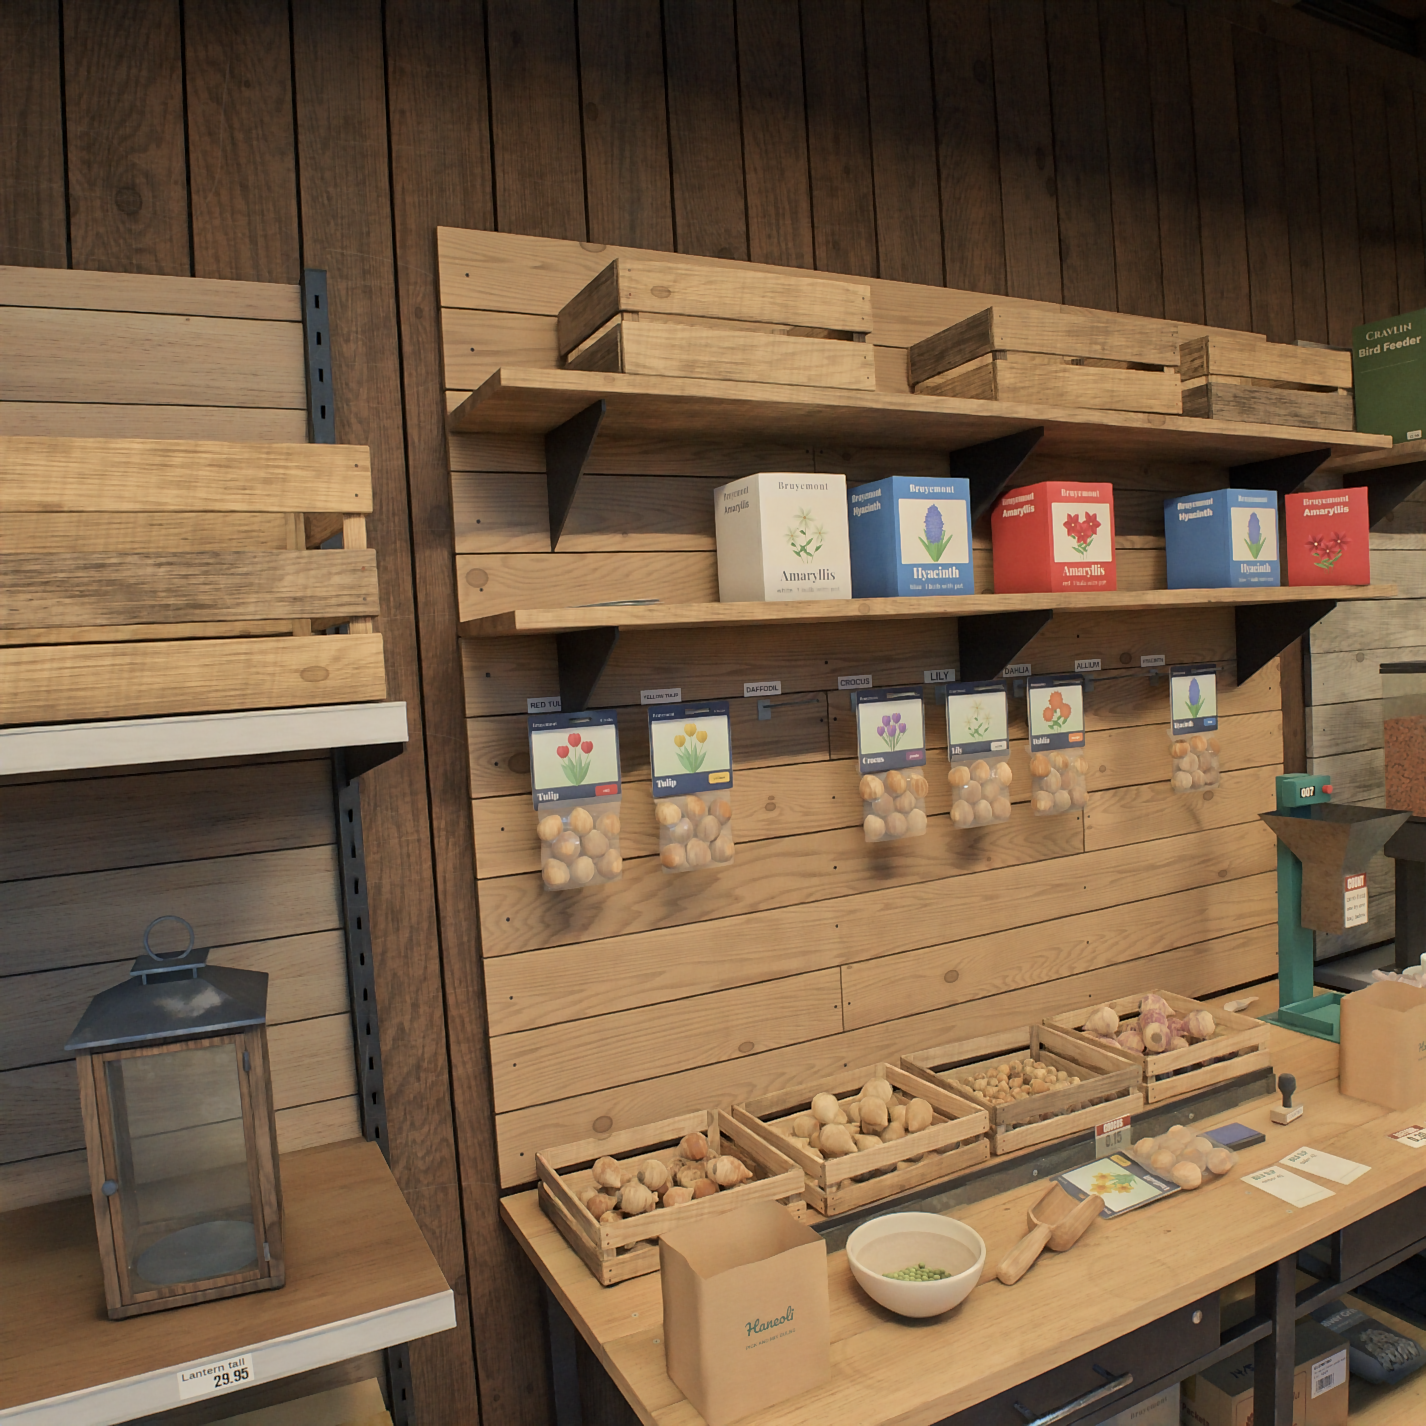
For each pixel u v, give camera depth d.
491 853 1.650
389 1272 1.185
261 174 1.502
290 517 1.436
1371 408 2.437
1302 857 2.191
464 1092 1.662
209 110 1.468
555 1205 1.577
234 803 1.475
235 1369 1.044
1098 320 1.821
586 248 1.696
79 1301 1.140
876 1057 1.976
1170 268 2.309
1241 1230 1.452
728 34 1.824
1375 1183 1.543
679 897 1.793
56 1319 1.105
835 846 1.926
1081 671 2.214
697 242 1.806
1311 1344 1.883
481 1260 1.678
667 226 1.782
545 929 1.691
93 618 1.020
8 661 0.985
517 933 1.672
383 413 1.586
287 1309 1.118
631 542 1.741
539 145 1.681
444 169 1.617
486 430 1.613
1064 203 2.169
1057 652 2.150
